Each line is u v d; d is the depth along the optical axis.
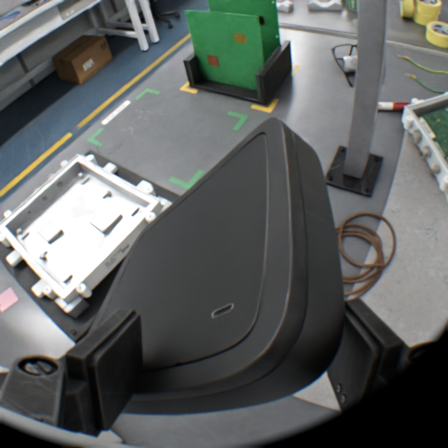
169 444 0.235
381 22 0.363
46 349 0.398
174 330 0.090
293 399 0.258
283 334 0.056
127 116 0.887
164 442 0.239
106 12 3.448
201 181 0.188
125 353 0.072
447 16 0.862
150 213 0.541
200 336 0.077
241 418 0.255
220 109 0.815
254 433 0.227
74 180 0.698
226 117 0.785
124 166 0.737
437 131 0.506
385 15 0.359
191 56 0.885
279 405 0.257
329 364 0.055
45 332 0.427
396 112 0.628
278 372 0.053
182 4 3.861
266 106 0.778
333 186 0.542
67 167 0.691
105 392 0.055
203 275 0.106
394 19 0.937
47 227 0.588
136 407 0.080
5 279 0.532
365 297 0.350
